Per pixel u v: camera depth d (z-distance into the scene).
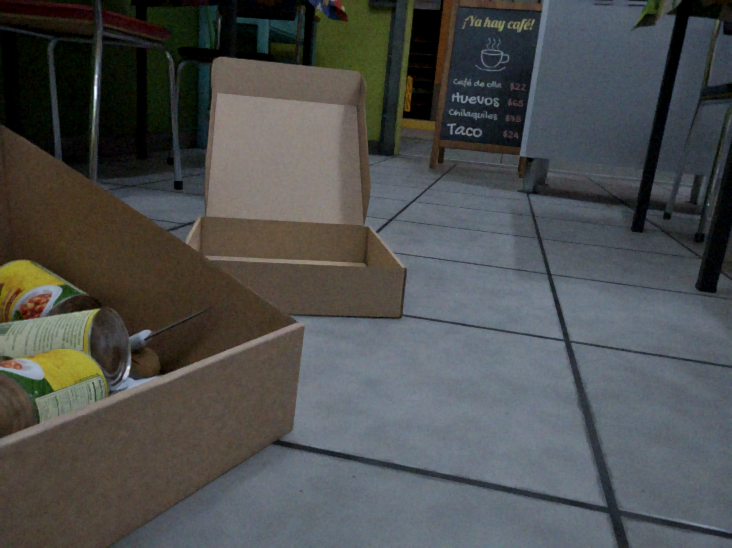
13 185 0.725
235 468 0.503
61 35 1.773
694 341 0.922
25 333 0.532
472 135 3.352
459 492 0.499
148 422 0.409
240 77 1.269
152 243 0.629
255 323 0.573
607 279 1.253
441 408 0.638
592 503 0.501
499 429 0.606
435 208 1.980
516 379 0.727
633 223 1.880
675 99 2.307
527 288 1.129
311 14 2.273
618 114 2.386
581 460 0.564
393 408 0.628
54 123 1.870
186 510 0.447
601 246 1.599
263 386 0.510
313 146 1.242
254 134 1.230
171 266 0.620
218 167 1.175
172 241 0.614
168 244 0.618
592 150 2.446
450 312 0.950
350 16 3.946
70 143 2.335
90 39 1.761
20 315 0.636
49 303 0.631
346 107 1.311
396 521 0.457
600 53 2.364
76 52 2.311
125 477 0.403
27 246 0.736
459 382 0.704
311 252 1.167
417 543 0.436
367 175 1.153
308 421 0.587
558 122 2.469
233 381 0.475
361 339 0.806
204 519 0.440
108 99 2.530
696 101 2.285
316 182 1.199
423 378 0.705
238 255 1.146
